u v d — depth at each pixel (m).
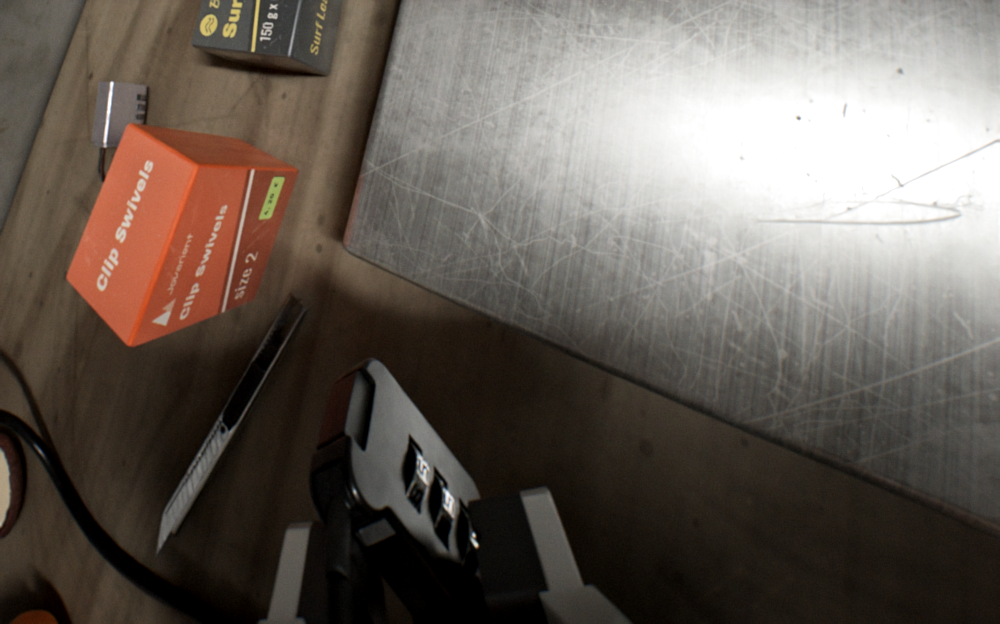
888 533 0.111
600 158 0.149
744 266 0.122
